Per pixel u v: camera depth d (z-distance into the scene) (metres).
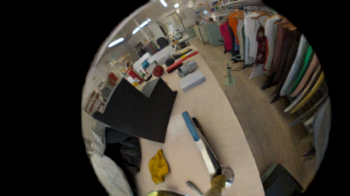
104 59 1.501
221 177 0.130
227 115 0.232
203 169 0.185
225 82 1.392
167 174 0.201
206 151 0.157
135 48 3.590
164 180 0.191
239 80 1.327
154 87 0.224
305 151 0.511
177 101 0.324
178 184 0.179
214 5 0.944
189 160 0.206
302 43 0.138
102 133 0.143
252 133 0.904
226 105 0.248
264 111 0.964
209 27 1.731
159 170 0.213
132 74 0.510
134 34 2.794
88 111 0.952
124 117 0.132
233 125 0.214
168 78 0.452
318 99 0.340
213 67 1.724
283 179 0.378
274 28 0.300
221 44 2.321
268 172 0.560
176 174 0.195
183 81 0.337
